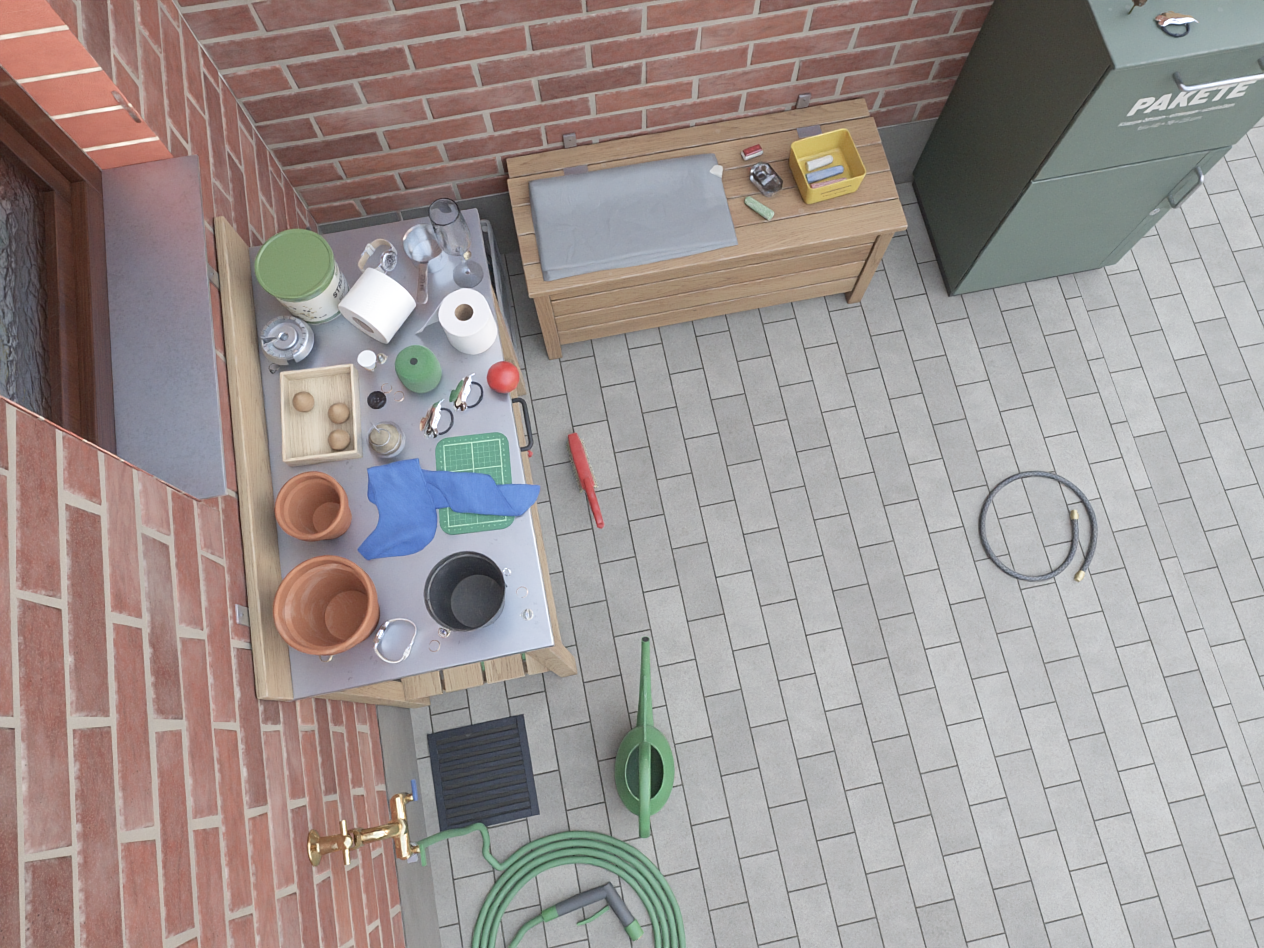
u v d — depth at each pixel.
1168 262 2.721
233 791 1.272
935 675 2.380
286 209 2.116
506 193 2.409
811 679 2.372
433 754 2.302
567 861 2.228
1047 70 1.937
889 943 2.205
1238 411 2.596
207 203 1.617
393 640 1.535
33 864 0.843
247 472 1.498
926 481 2.524
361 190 2.272
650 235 2.197
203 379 1.396
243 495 1.485
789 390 2.590
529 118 2.147
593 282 2.170
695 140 2.280
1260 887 2.254
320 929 1.486
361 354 1.618
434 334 1.687
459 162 2.251
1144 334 2.656
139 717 1.072
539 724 2.330
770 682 2.369
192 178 1.491
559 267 2.170
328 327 1.688
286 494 1.504
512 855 2.231
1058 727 2.350
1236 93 1.903
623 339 2.624
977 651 2.399
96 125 1.402
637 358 2.609
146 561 1.159
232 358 1.550
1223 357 2.640
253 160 1.939
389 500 1.587
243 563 1.461
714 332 2.635
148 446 1.366
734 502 2.498
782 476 2.521
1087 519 2.502
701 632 2.401
